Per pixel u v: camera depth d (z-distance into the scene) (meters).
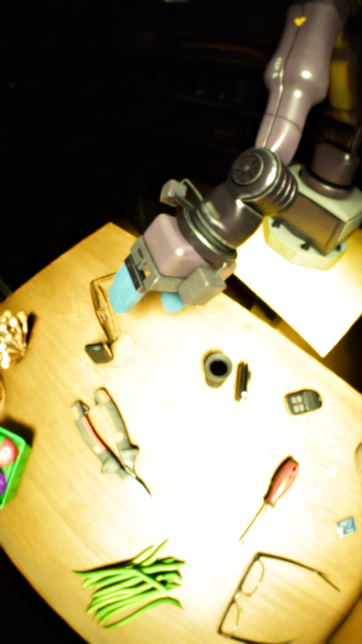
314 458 0.350
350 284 0.577
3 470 0.298
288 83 0.150
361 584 0.241
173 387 0.409
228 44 0.392
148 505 0.311
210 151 1.876
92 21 1.180
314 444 0.361
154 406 0.393
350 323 0.521
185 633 0.224
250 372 0.385
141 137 1.865
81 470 0.342
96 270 0.530
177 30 0.401
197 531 0.303
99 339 0.449
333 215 0.467
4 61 2.374
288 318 0.525
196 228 0.214
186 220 0.213
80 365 0.425
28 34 1.750
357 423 0.373
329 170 0.432
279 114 0.164
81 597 0.245
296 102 0.155
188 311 0.479
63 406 0.389
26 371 0.416
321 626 0.214
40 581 0.251
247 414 0.387
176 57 1.121
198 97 1.261
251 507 0.319
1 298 0.808
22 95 1.977
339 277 0.587
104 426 0.376
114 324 0.465
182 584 0.264
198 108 1.617
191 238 0.213
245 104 1.203
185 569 0.275
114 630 0.222
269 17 0.819
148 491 0.331
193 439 0.369
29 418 0.376
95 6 1.083
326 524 0.298
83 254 0.555
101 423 0.378
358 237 0.674
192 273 0.237
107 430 0.373
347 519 0.296
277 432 0.372
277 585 0.258
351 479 0.329
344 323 0.520
